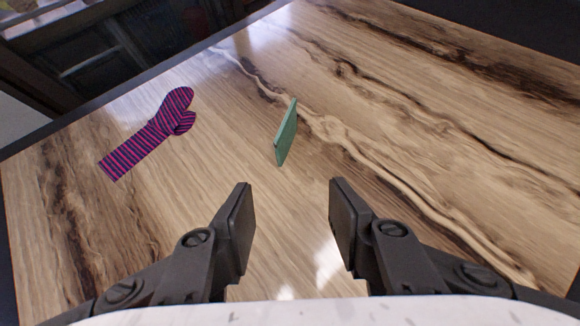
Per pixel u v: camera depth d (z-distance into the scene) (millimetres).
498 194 358
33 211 424
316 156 427
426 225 344
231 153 450
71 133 524
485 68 506
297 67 570
